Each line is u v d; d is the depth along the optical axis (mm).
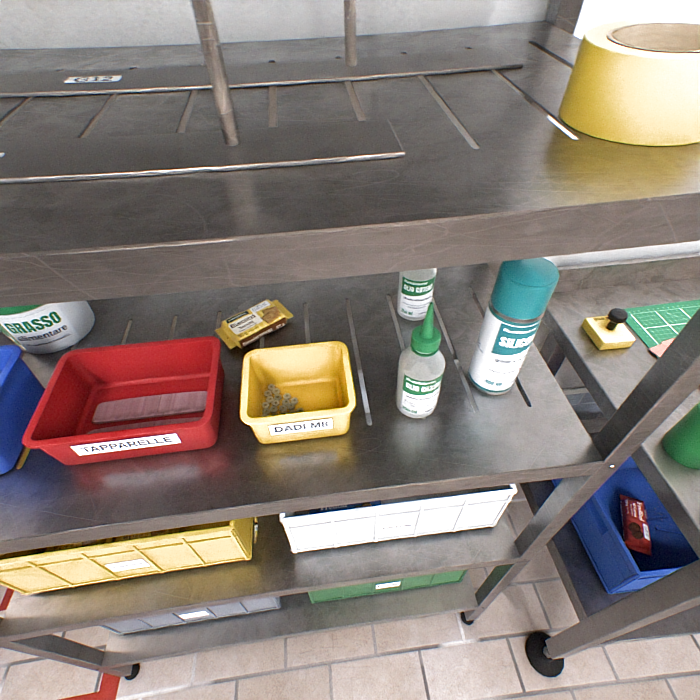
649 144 301
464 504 731
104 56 500
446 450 542
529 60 450
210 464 538
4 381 526
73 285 250
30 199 273
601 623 892
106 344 688
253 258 251
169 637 1076
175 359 608
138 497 511
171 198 271
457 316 711
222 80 285
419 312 690
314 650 1229
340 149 307
